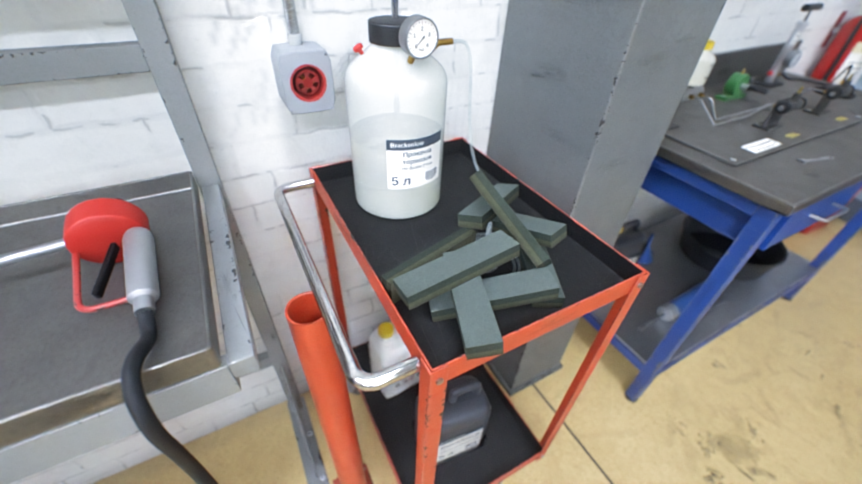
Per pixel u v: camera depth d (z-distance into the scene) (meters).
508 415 1.201
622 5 0.643
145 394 0.377
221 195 0.727
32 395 0.400
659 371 1.283
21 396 0.399
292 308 0.600
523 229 0.616
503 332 0.571
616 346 1.382
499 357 1.409
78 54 0.548
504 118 0.998
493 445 1.129
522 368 1.323
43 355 0.437
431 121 0.669
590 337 1.618
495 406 1.223
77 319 0.477
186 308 0.496
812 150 1.015
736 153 0.968
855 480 1.216
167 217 0.646
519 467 1.063
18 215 0.617
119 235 0.522
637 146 0.848
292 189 0.825
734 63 1.418
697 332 1.391
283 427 1.291
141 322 0.447
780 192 0.839
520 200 0.856
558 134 0.849
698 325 1.417
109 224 0.505
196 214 0.600
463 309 0.523
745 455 1.265
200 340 0.459
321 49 0.684
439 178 0.784
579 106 0.778
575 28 0.735
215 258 0.577
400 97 0.617
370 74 0.615
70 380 0.414
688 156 0.965
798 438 1.314
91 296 0.507
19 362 0.429
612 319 0.723
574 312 0.581
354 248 0.679
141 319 0.449
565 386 1.439
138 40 0.567
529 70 0.872
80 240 0.501
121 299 0.465
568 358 1.535
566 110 0.810
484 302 0.529
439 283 0.538
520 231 0.617
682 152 0.982
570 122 0.810
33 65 0.533
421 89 0.622
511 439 1.144
